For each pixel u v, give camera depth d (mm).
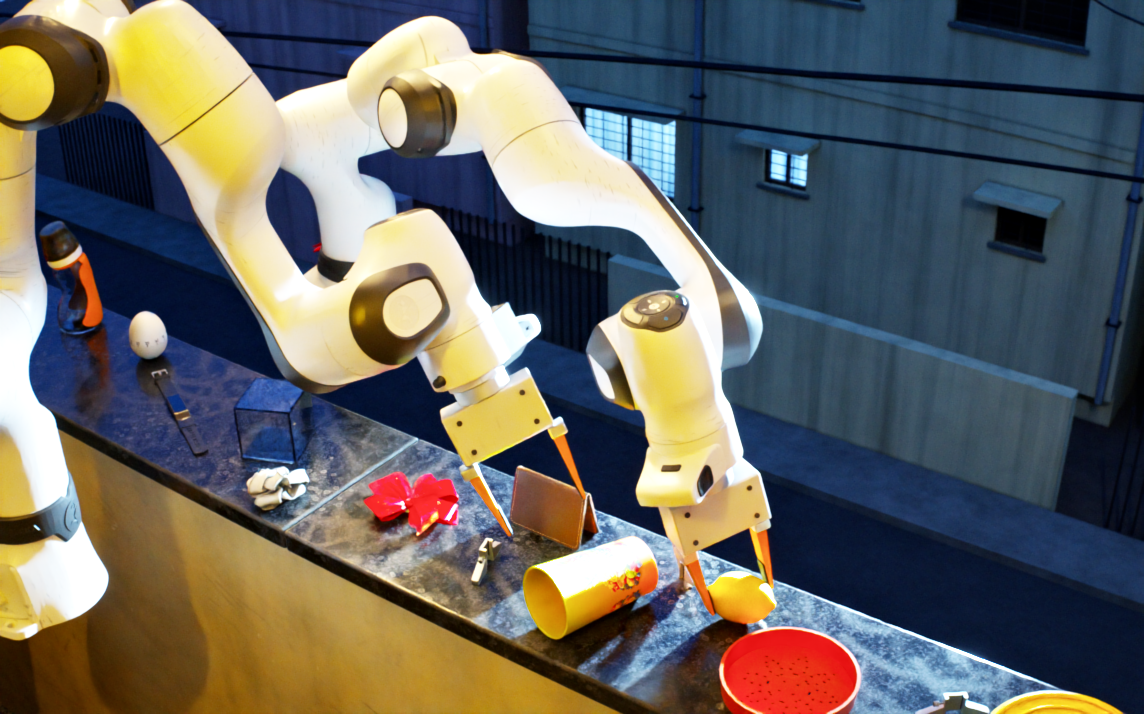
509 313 1407
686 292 1439
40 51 1112
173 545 1852
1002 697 1349
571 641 1448
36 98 1126
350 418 1844
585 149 1476
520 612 1491
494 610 1495
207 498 1701
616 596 1450
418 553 1585
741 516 1410
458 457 1759
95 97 1163
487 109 1498
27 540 1422
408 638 1597
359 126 1843
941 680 1376
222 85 1189
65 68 1125
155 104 1182
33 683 2443
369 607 1619
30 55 1112
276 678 1835
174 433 1817
